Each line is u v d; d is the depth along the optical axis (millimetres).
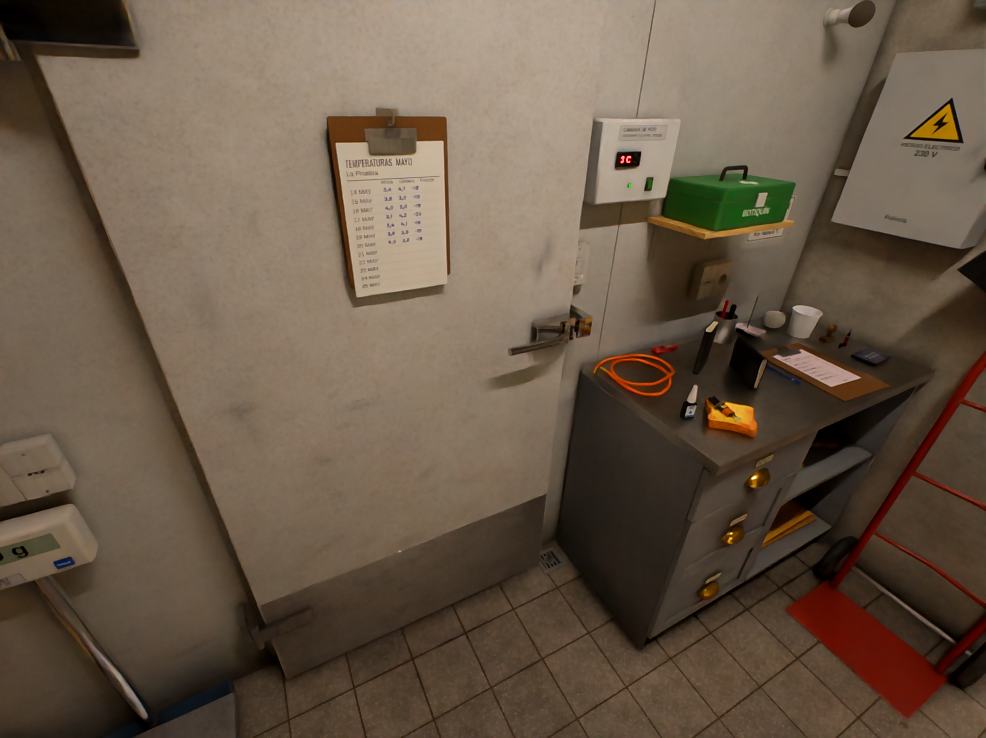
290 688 1492
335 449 1163
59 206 778
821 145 1606
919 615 1637
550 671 1553
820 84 1465
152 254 798
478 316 1174
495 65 910
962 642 1481
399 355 1121
